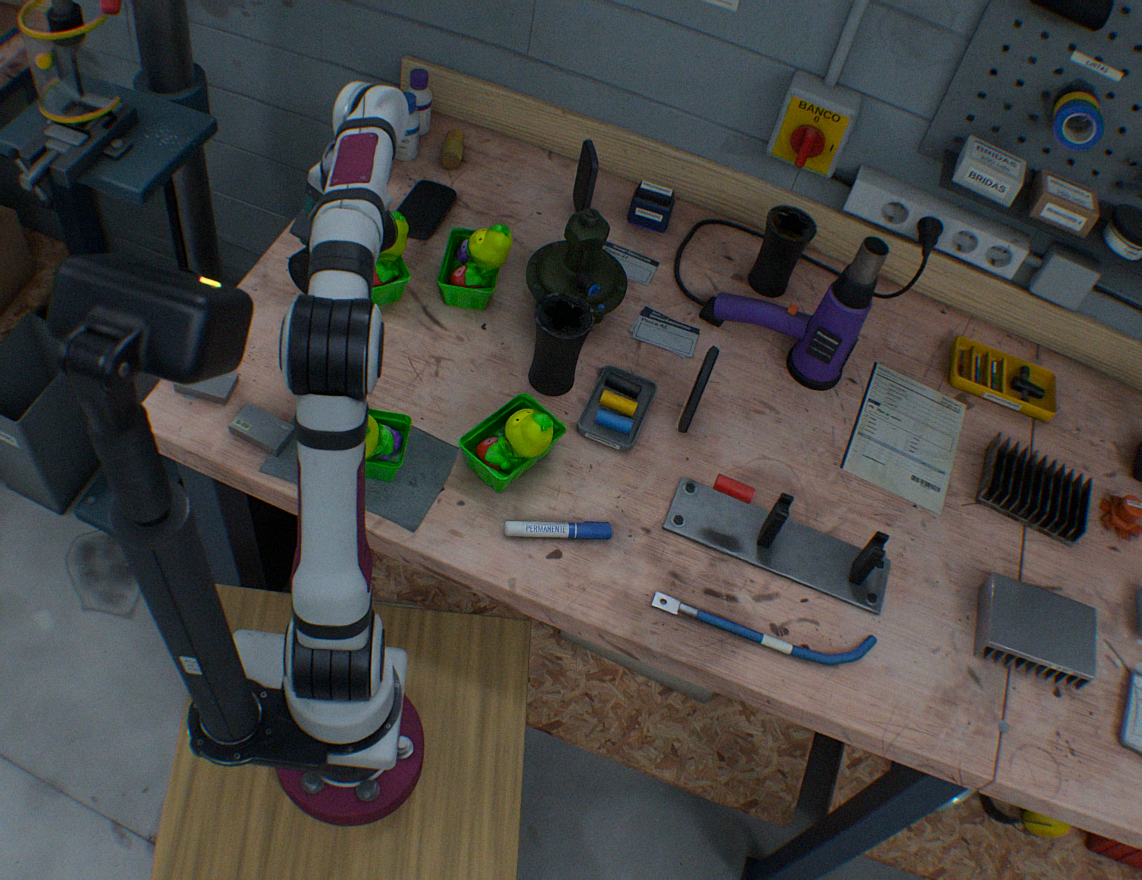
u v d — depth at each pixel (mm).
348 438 706
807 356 1307
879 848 1676
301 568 765
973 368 1392
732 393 1309
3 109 1963
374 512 1120
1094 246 1219
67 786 1694
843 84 1300
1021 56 1155
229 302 514
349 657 821
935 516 1244
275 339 1243
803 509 1218
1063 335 1439
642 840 1824
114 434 509
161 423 1143
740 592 1135
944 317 1469
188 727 891
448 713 1138
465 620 1211
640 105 1446
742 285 1434
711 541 1162
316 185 960
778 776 1732
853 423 1313
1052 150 1232
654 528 1168
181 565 618
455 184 1466
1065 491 1269
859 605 1143
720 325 1371
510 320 1323
